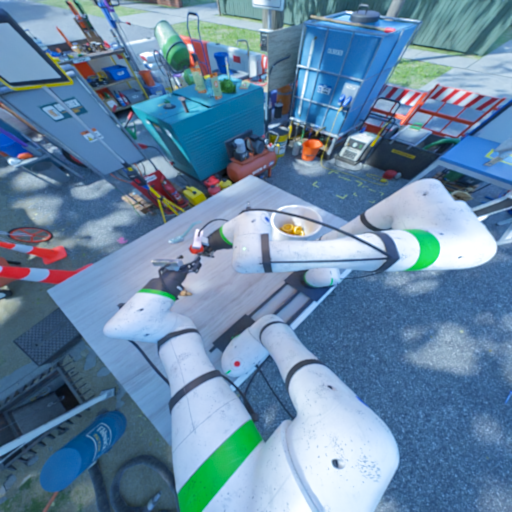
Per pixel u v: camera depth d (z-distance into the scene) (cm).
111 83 291.3
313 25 157.3
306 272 80.5
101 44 260.4
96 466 111.7
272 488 16.4
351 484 15.2
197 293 86.4
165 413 64.8
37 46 64.7
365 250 28.3
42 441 118.0
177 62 237.5
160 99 160.9
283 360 33.5
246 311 82.1
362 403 21.0
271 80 194.6
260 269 32.4
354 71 167.4
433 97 229.7
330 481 15.6
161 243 100.5
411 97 216.8
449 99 223.1
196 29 634.2
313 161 261.4
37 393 140.1
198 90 161.8
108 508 103.8
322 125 226.4
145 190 181.9
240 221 35.9
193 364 32.2
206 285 88.3
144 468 112.9
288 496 15.4
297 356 32.3
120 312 33.2
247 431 23.0
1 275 116.8
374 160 247.8
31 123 112.3
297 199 116.5
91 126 133.6
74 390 129.2
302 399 23.3
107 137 144.9
